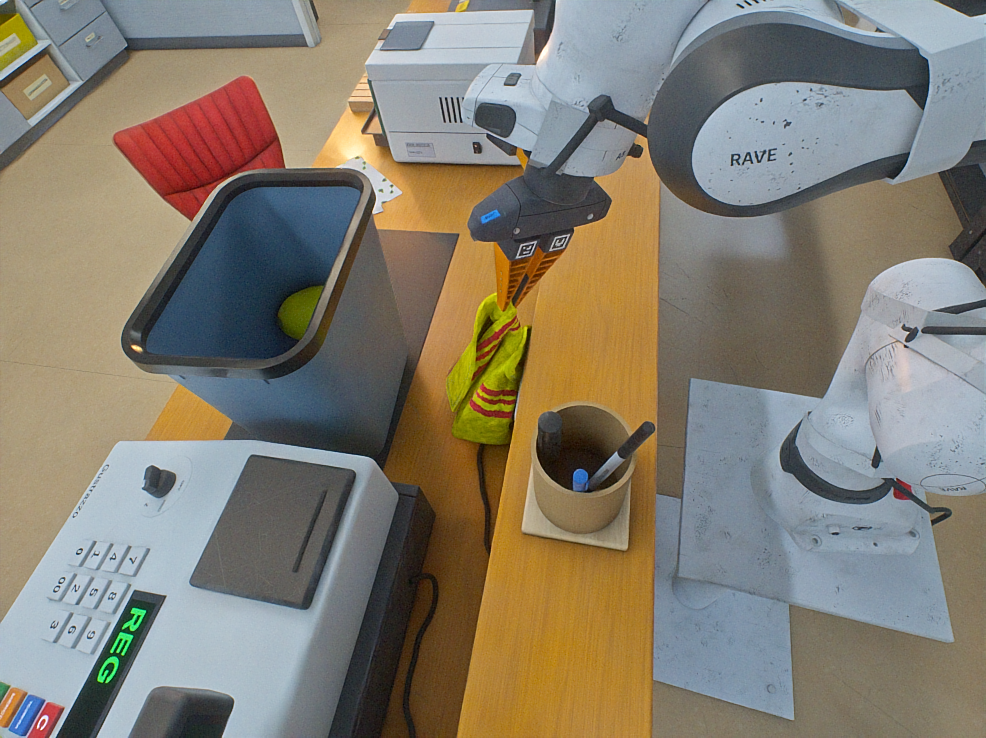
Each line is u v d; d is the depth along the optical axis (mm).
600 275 653
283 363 446
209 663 400
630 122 335
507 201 420
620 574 452
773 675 1266
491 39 928
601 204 468
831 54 224
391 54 935
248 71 3442
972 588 1336
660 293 2000
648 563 455
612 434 448
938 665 1253
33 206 2795
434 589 598
